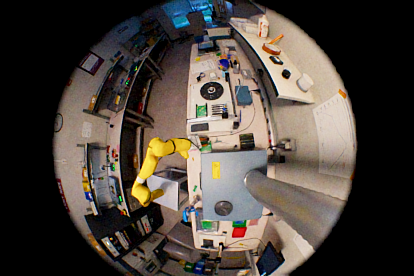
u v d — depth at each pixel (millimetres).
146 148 2006
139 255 685
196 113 779
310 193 91
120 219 832
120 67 1129
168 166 1832
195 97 816
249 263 390
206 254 473
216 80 807
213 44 781
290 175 423
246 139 682
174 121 1884
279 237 313
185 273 964
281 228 346
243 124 724
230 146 734
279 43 194
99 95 746
